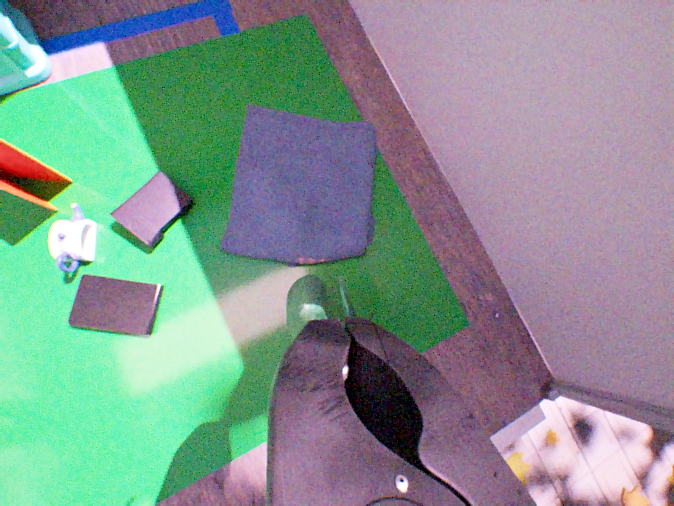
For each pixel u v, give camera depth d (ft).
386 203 1.692
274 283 1.522
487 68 1.235
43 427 1.272
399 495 0.209
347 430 0.252
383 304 1.585
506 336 1.664
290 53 1.775
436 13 1.346
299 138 1.673
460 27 1.267
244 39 1.747
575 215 1.161
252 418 1.397
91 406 1.311
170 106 1.609
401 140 1.789
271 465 0.220
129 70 1.611
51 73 1.556
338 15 1.886
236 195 1.561
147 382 1.360
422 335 1.586
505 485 0.222
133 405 1.336
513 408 1.597
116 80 1.591
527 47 1.058
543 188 1.237
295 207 1.488
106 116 1.549
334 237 1.479
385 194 1.701
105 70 1.592
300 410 0.266
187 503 1.307
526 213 1.368
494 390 1.599
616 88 0.880
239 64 1.713
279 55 1.762
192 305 1.447
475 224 1.724
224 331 1.447
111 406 1.323
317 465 0.222
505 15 1.079
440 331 1.604
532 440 3.986
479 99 1.336
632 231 1.003
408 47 1.603
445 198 1.763
